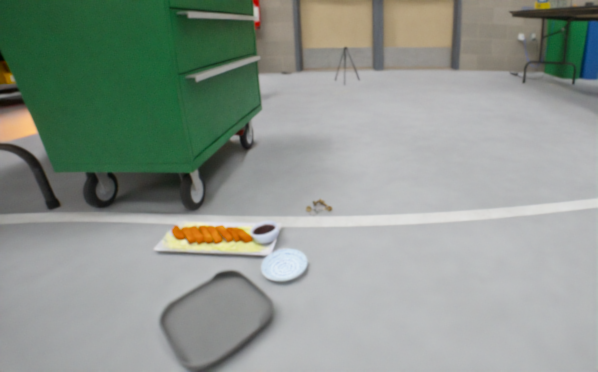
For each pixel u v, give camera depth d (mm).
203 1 846
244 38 1198
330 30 3776
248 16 1149
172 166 785
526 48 3820
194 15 744
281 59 3702
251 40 1281
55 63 677
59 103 709
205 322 508
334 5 3682
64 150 751
